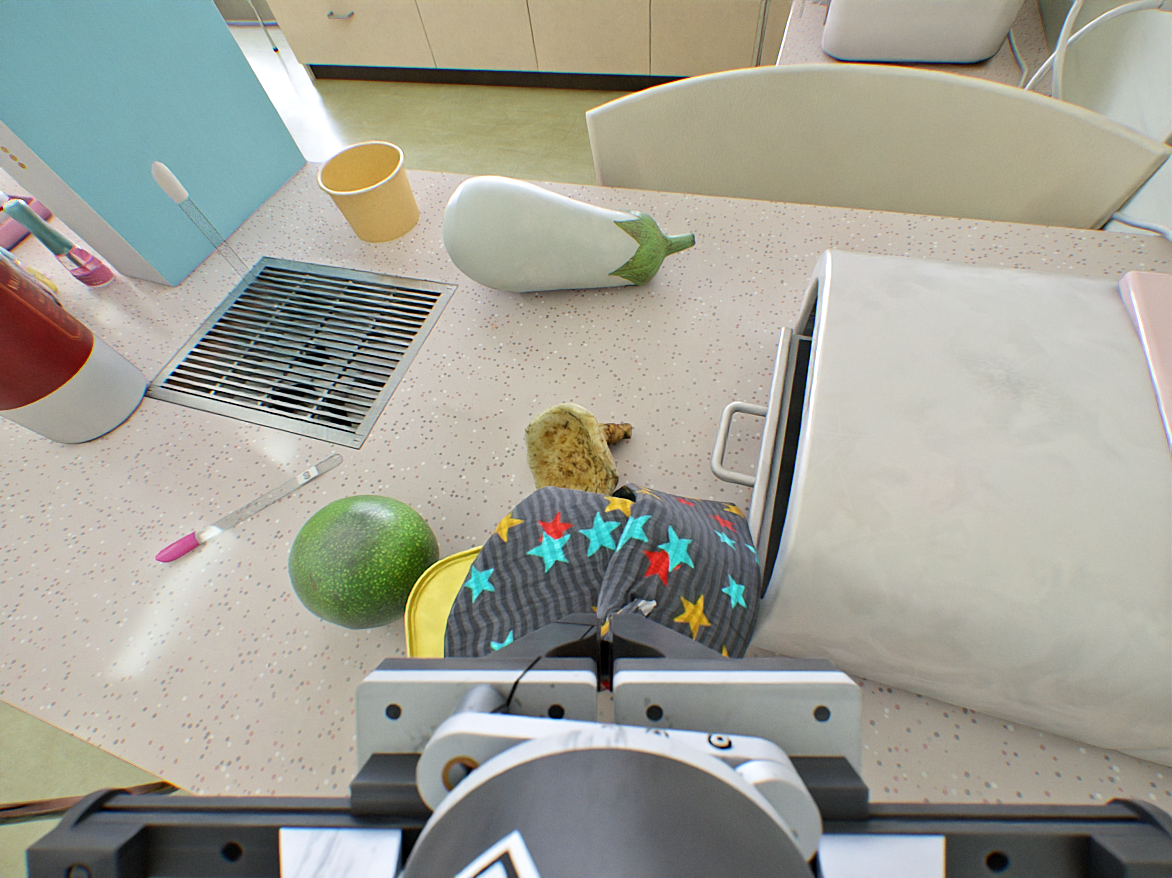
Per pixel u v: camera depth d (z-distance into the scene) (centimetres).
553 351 35.9
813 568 18.5
